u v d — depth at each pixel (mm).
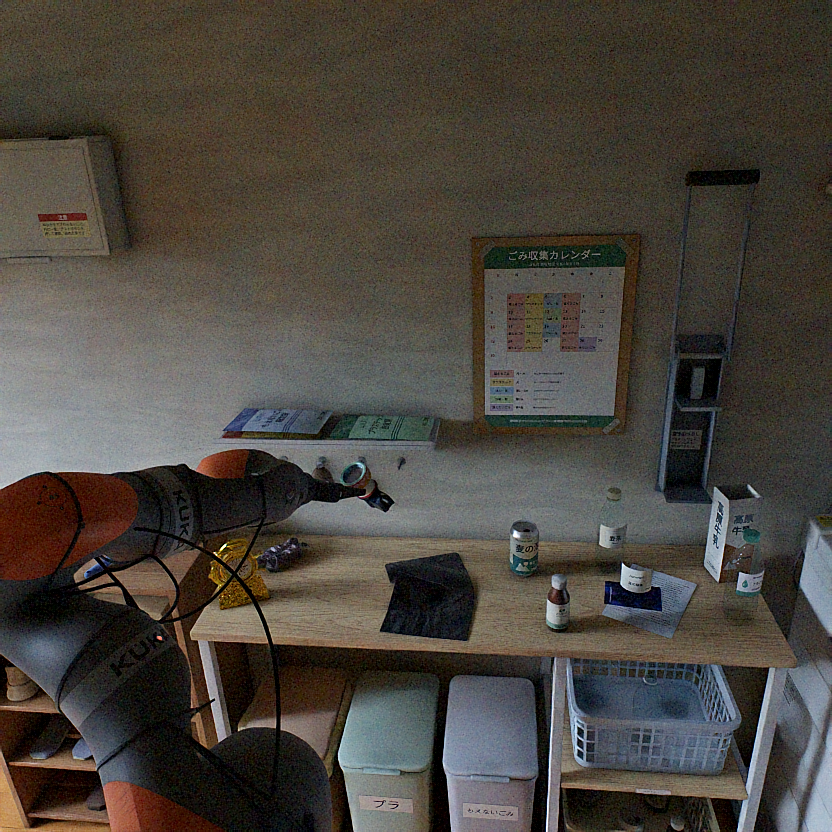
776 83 1314
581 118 1374
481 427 1649
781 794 1680
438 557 1702
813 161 1358
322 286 1566
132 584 1573
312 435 1562
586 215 1444
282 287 1577
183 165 1496
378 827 1709
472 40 1342
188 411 1729
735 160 1373
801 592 1576
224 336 1640
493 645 1415
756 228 1417
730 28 1288
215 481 1053
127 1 1383
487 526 1762
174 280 1599
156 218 1548
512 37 1333
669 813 1857
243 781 743
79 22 1408
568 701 1743
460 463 1701
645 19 1297
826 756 1451
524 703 1761
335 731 1717
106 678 765
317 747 1662
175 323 1641
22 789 1918
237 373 1674
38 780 1985
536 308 1523
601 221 1445
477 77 1366
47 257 1505
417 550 1740
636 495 1682
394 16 1341
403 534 1800
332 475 1755
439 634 1449
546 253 1474
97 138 1441
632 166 1398
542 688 1903
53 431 1796
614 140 1383
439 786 2022
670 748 1623
